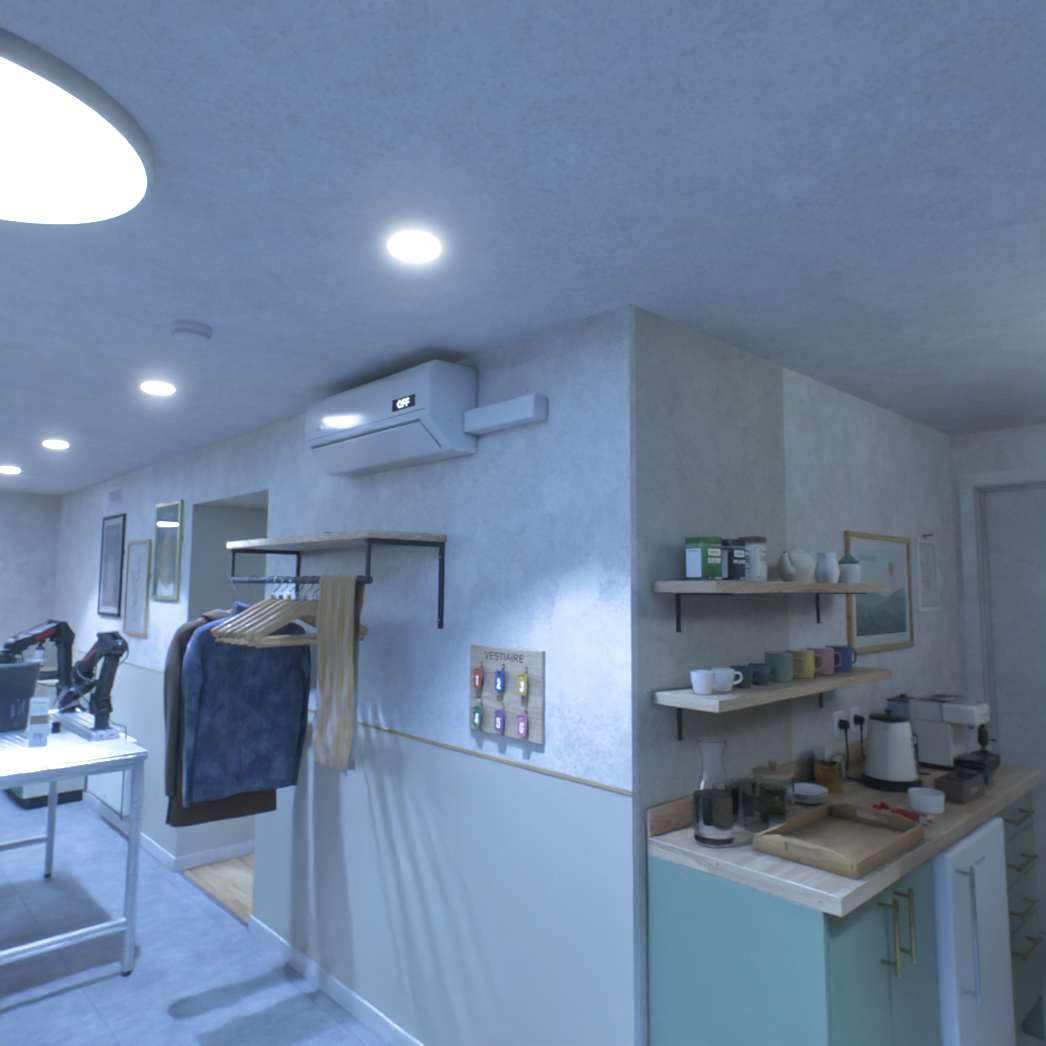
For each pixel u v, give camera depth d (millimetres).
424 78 1125
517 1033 2126
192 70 1112
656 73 1111
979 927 2109
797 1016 1603
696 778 2085
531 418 2183
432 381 2317
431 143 1290
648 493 2015
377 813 2703
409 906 2529
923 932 1937
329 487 3118
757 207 1500
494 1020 2196
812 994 1582
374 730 2753
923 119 1218
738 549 2052
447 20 1010
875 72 1108
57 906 3622
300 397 3045
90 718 3571
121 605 5069
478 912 2277
